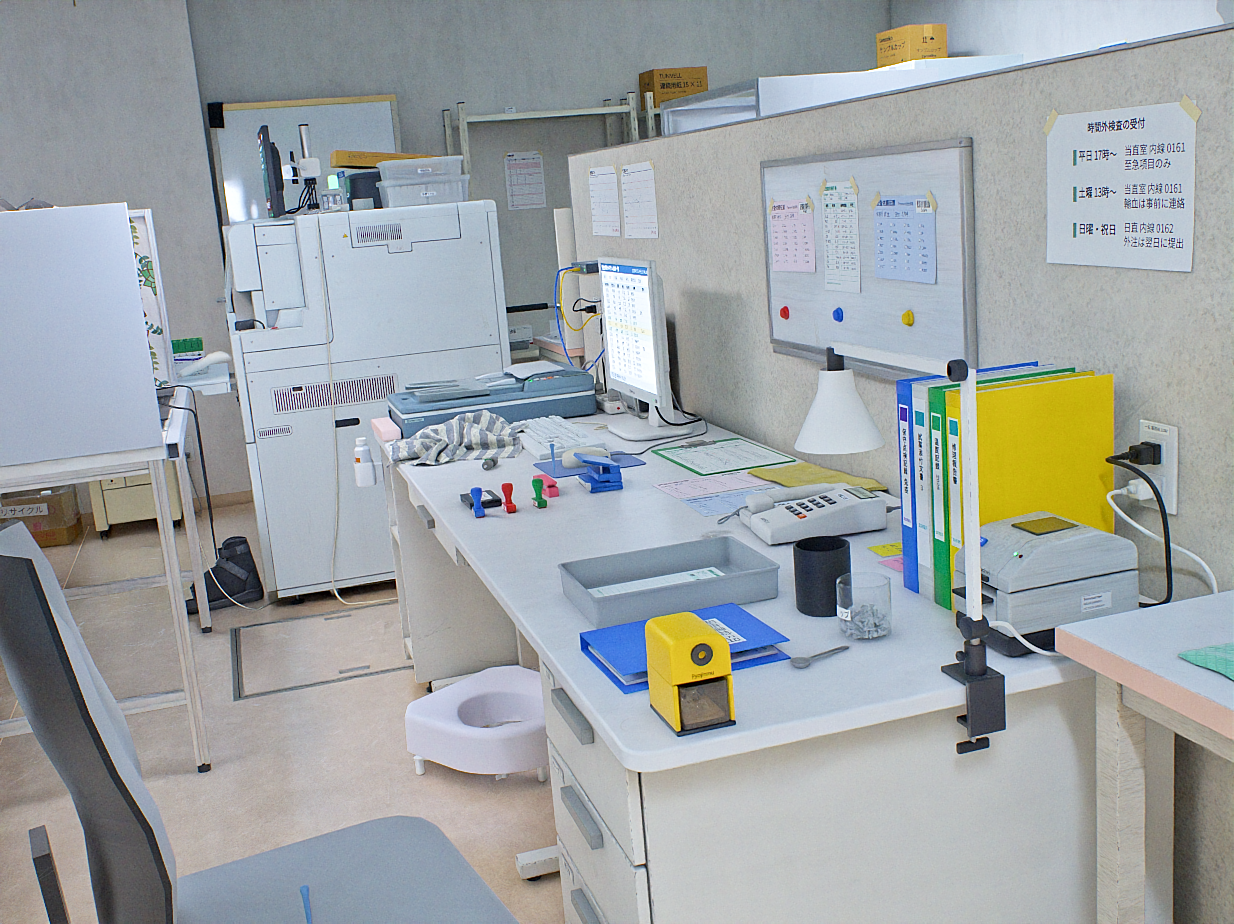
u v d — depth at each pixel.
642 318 3.034
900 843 1.582
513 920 1.587
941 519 1.738
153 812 1.335
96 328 2.886
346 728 3.346
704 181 3.137
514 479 2.804
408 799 2.914
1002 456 1.684
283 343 4.250
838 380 1.702
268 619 4.316
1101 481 1.738
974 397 1.439
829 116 2.471
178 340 4.554
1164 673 1.336
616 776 1.497
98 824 1.342
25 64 5.535
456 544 2.369
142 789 1.333
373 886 1.665
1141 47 1.639
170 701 3.101
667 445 3.034
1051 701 1.614
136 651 4.101
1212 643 1.405
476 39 6.574
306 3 6.300
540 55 6.686
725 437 3.071
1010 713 1.598
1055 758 1.631
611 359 3.331
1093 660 1.434
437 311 4.385
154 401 2.950
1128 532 1.795
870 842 1.568
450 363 4.430
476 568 2.187
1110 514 1.752
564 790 1.732
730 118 6.466
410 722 3.034
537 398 3.469
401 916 1.589
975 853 1.619
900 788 1.568
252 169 6.135
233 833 2.822
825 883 1.559
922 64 5.858
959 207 2.062
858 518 2.145
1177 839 1.786
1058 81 1.805
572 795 1.715
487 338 4.454
